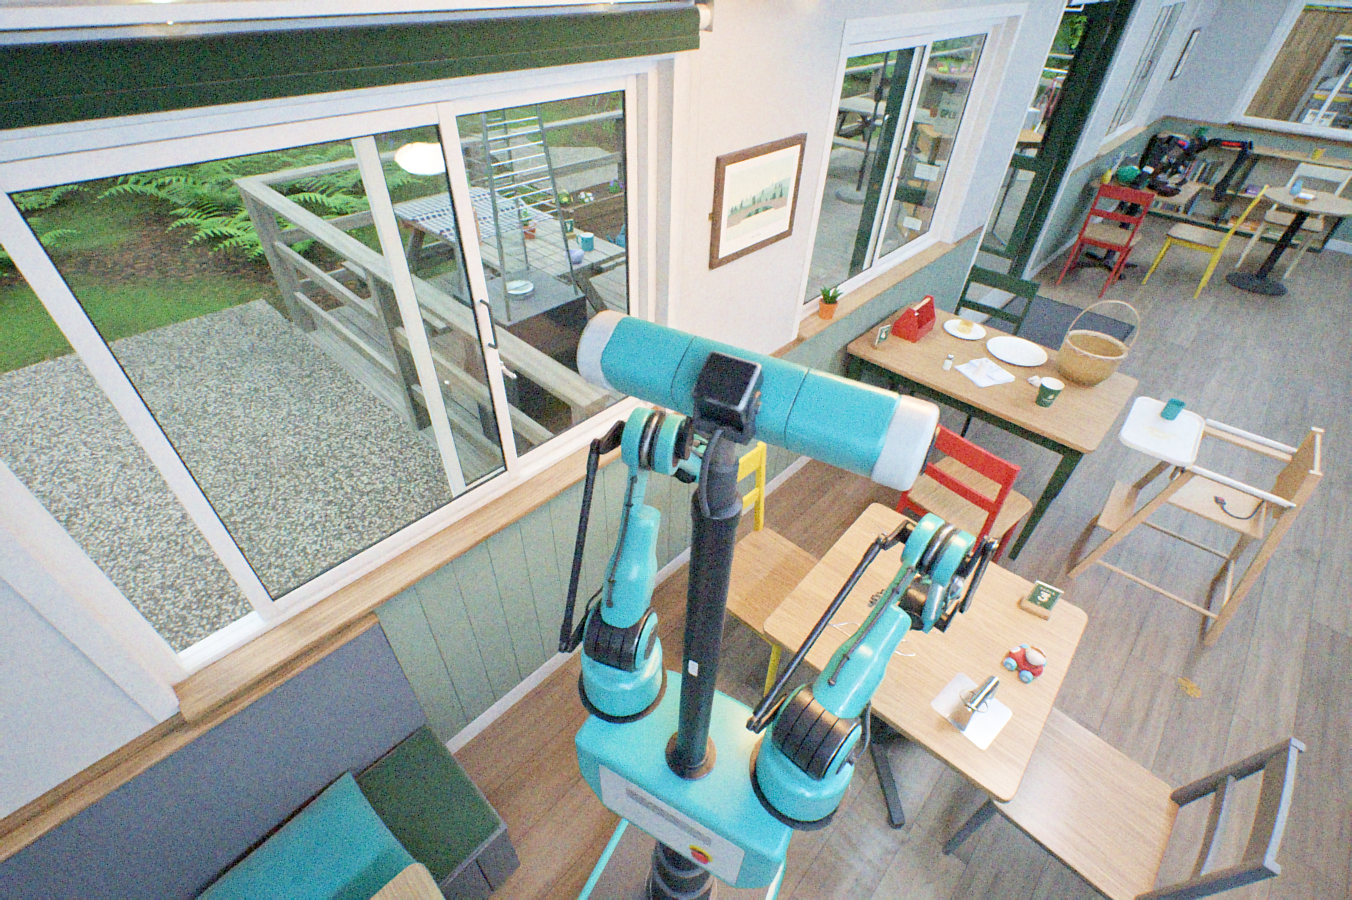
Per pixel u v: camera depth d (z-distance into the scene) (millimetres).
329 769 1630
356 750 1673
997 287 3472
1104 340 2790
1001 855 1971
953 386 2732
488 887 1770
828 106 2031
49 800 1192
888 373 2939
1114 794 1697
